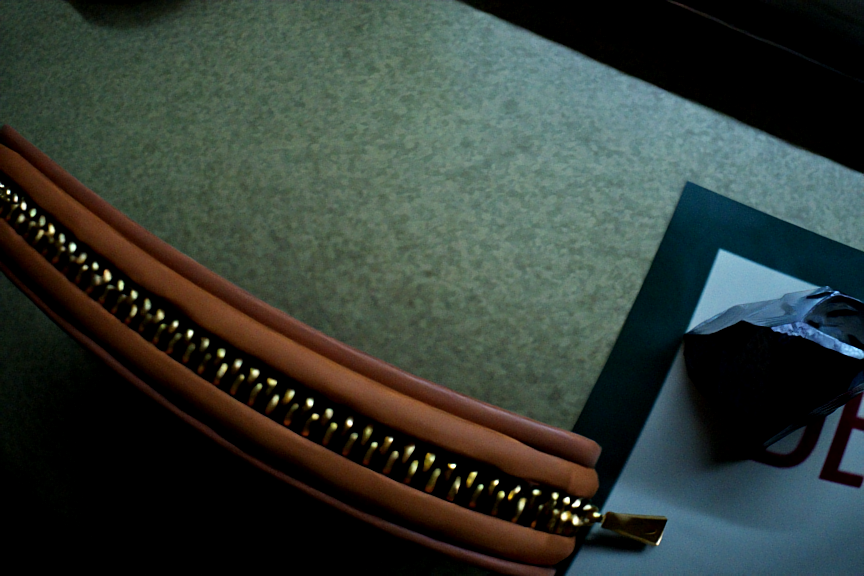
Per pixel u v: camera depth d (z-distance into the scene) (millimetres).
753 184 179
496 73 197
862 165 184
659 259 163
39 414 111
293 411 63
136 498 104
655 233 169
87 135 168
